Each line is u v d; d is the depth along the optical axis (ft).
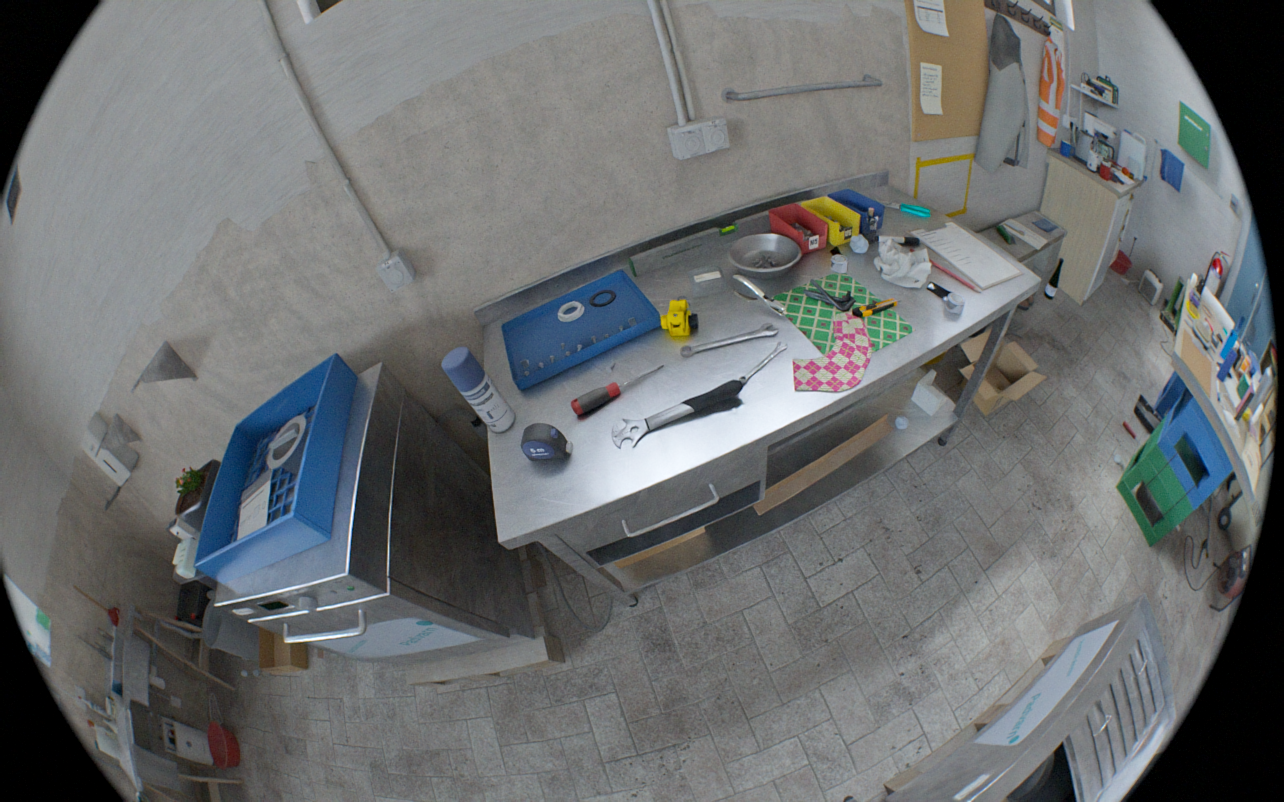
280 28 1.323
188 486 2.310
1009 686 2.027
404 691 3.834
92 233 1.111
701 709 3.215
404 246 3.016
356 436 2.521
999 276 2.364
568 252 3.563
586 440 2.455
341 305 3.130
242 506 2.312
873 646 3.103
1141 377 3.049
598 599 4.359
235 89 1.454
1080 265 4.281
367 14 1.608
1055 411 3.778
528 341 3.291
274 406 2.821
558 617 4.301
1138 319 3.632
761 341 2.622
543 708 3.535
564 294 3.655
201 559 1.638
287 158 2.096
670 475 2.144
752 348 2.601
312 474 2.024
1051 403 3.884
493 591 3.339
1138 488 2.250
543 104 2.597
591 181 3.163
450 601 2.611
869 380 2.172
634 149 3.060
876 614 3.323
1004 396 3.804
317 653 4.305
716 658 3.567
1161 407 2.316
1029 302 5.086
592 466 2.315
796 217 3.432
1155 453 1.747
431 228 3.001
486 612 3.022
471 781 2.907
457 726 3.454
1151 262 3.411
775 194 3.693
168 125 1.219
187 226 1.915
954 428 3.988
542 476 2.356
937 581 3.267
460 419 4.516
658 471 2.181
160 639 3.062
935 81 2.883
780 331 2.637
